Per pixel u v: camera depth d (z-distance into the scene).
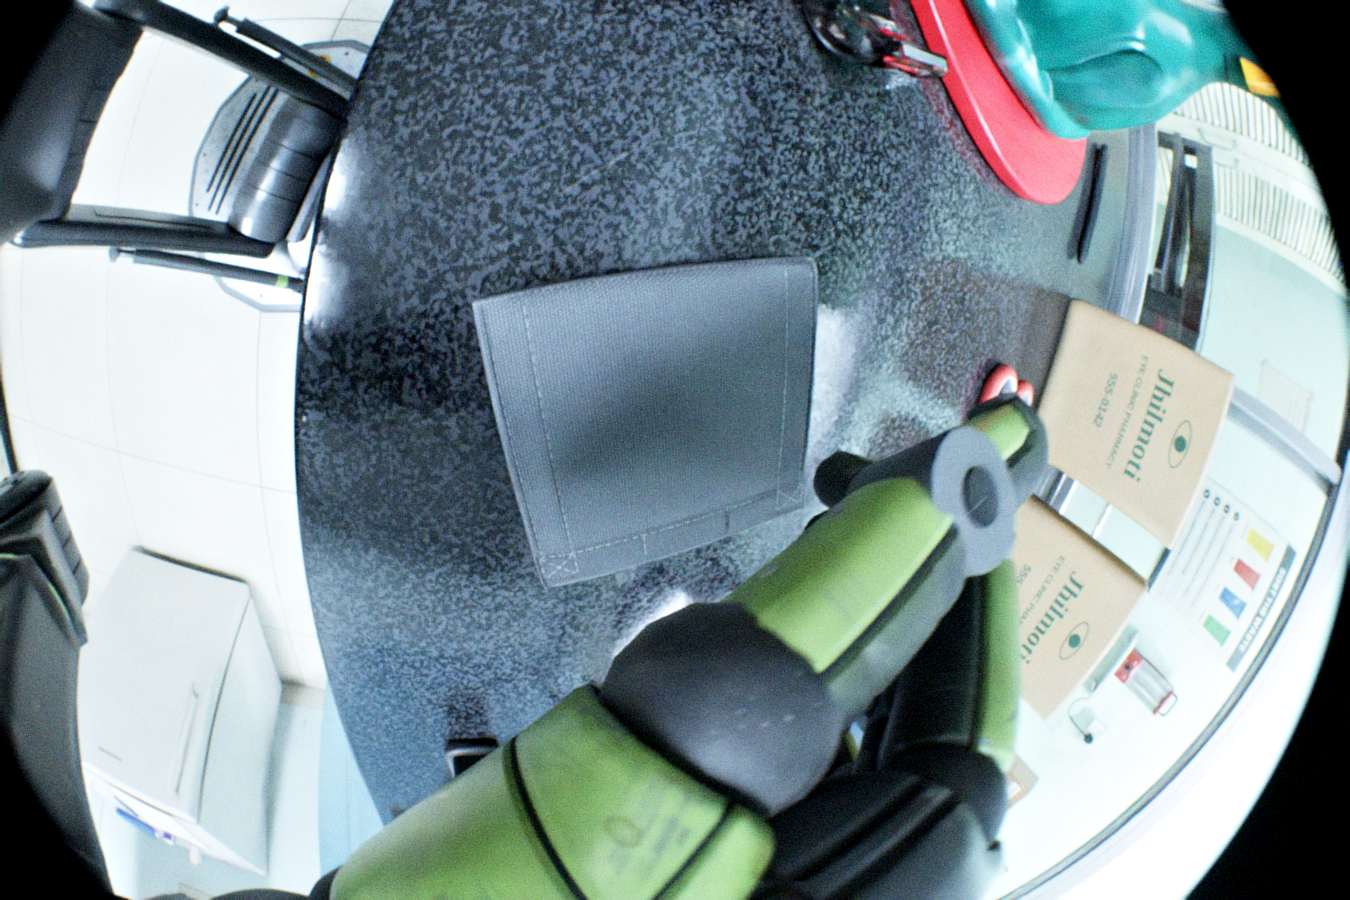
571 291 0.121
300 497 0.126
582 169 0.117
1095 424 0.224
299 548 1.054
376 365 0.120
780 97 0.124
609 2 0.095
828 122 0.133
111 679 0.401
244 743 0.720
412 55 0.085
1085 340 0.233
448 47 0.088
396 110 0.092
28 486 0.064
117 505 0.726
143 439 0.729
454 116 0.098
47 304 0.393
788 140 0.132
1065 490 0.368
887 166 0.148
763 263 0.138
